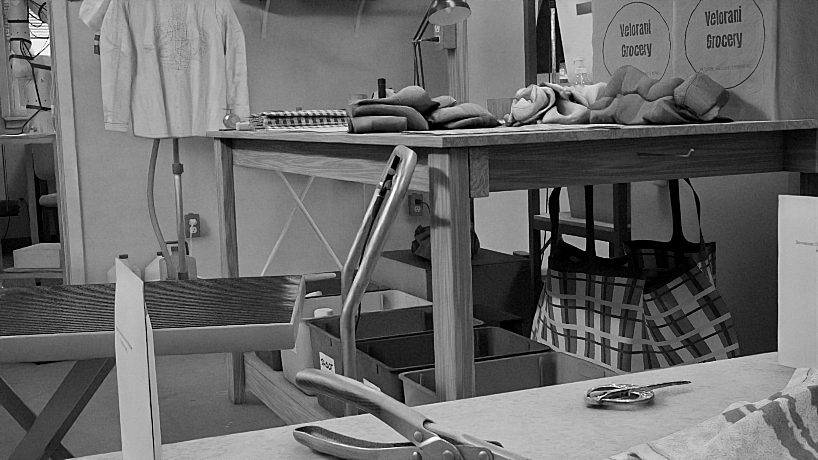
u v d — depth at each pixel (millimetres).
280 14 5379
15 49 5726
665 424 630
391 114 2263
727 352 2276
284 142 2864
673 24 2352
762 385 707
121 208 5161
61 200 5127
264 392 3267
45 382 3869
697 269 2294
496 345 2678
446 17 3420
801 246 730
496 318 2849
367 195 5646
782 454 517
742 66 2174
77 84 5033
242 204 5390
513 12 5491
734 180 2685
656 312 2326
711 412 651
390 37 5617
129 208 5176
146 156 5185
